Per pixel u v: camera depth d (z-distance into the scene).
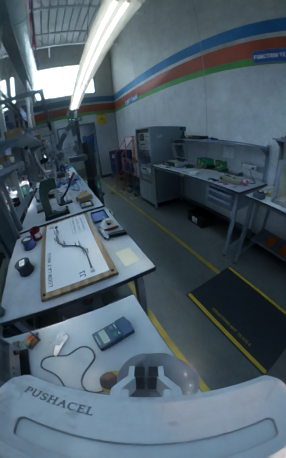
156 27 1.710
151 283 1.729
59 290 0.600
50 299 0.577
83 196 1.479
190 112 2.369
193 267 1.867
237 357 0.925
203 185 2.834
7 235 1.486
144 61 2.607
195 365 0.950
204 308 1.385
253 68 1.075
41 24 1.430
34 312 0.519
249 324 1.142
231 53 1.153
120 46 2.978
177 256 2.059
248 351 0.936
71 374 0.335
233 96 1.559
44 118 4.035
